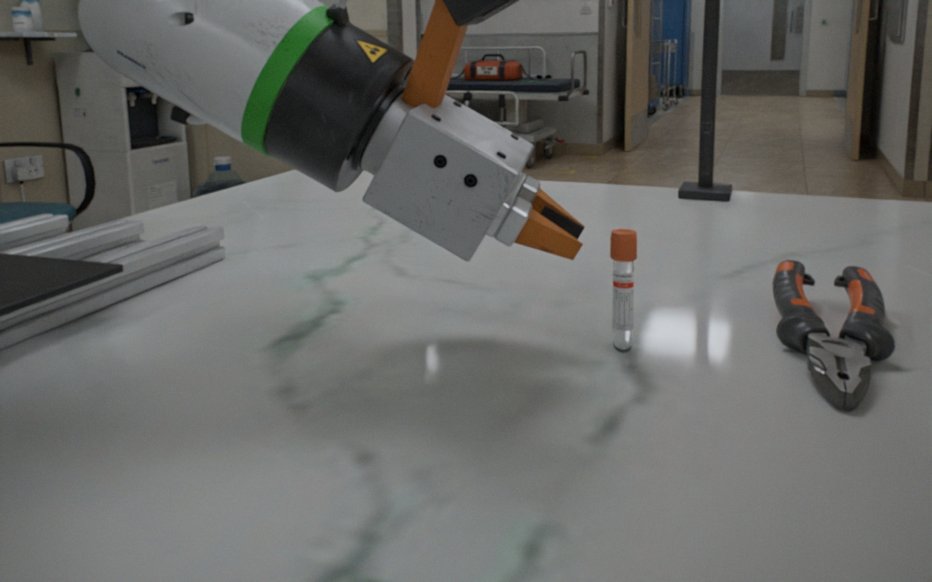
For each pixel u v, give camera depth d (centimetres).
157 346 52.6
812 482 36.2
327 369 48.3
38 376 48.7
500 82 582.1
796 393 44.8
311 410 43.1
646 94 724.1
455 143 44.8
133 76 48.8
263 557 31.4
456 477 36.5
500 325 55.0
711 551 31.5
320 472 37.1
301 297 61.7
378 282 65.0
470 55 667.1
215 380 47.2
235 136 48.8
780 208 91.1
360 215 89.8
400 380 46.5
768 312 57.5
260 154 322.2
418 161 45.3
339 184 48.7
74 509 35.1
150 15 45.9
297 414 42.7
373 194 46.1
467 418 41.9
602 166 586.9
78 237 69.7
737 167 575.7
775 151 650.9
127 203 302.1
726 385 45.7
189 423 42.1
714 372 47.4
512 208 45.3
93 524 34.0
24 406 44.8
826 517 33.7
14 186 295.5
